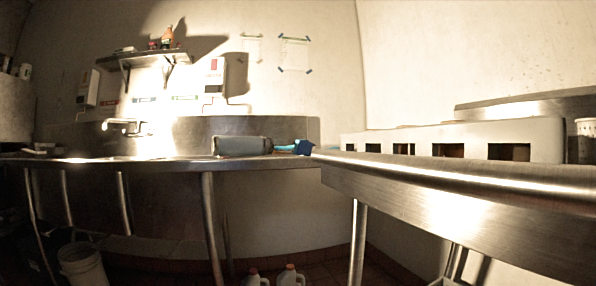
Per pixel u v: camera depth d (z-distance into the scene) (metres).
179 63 1.135
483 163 0.134
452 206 0.182
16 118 0.408
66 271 0.401
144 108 1.070
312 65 1.420
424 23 0.889
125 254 0.992
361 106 1.541
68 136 0.809
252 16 1.281
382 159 0.276
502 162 0.118
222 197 0.979
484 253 0.132
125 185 0.608
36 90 0.610
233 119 1.212
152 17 1.047
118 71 0.991
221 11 1.211
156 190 0.628
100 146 0.921
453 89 0.788
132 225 0.614
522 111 0.447
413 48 1.009
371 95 1.469
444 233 0.188
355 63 1.528
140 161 0.518
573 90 0.230
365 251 1.518
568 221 0.054
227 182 1.252
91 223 0.514
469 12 0.603
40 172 0.398
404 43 1.073
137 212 0.598
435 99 0.905
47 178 0.419
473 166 0.142
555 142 0.089
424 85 0.969
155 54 0.917
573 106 0.235
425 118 0.983
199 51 1.180
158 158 0.939
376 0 1.261
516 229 0.104
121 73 1.000
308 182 1.416
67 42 0.765
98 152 0.914
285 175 1.367
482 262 0.576
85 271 0.490
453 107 0.799
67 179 0.475
